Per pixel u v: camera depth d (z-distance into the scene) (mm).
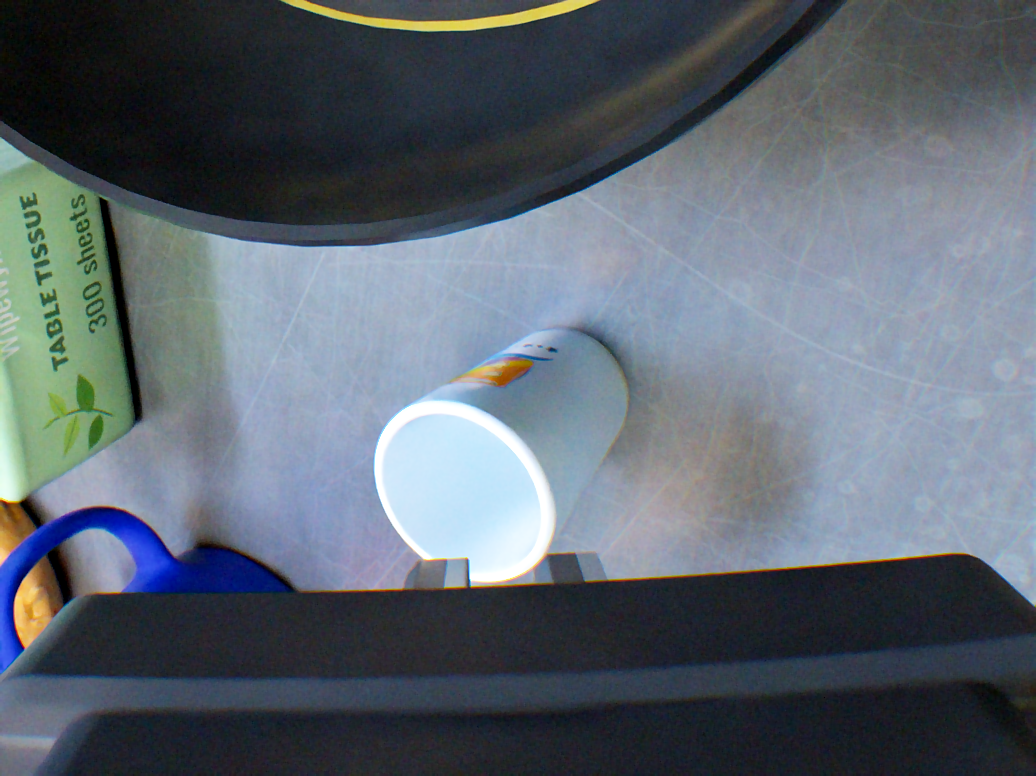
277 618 123
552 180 228
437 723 101
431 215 248
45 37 354
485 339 351
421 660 109
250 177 302
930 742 85
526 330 342
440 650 111
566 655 106
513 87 298
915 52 260
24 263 402
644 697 100
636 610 114
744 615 109
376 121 314
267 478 419
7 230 397
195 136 324
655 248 312
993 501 269
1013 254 256
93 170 308
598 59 284
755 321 299
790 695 97
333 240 262
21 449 404
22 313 402
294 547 420
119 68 349
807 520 301
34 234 405
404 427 305
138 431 454
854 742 87
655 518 330
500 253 341
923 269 269
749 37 223
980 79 252
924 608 104
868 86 269
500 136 281
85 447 426
